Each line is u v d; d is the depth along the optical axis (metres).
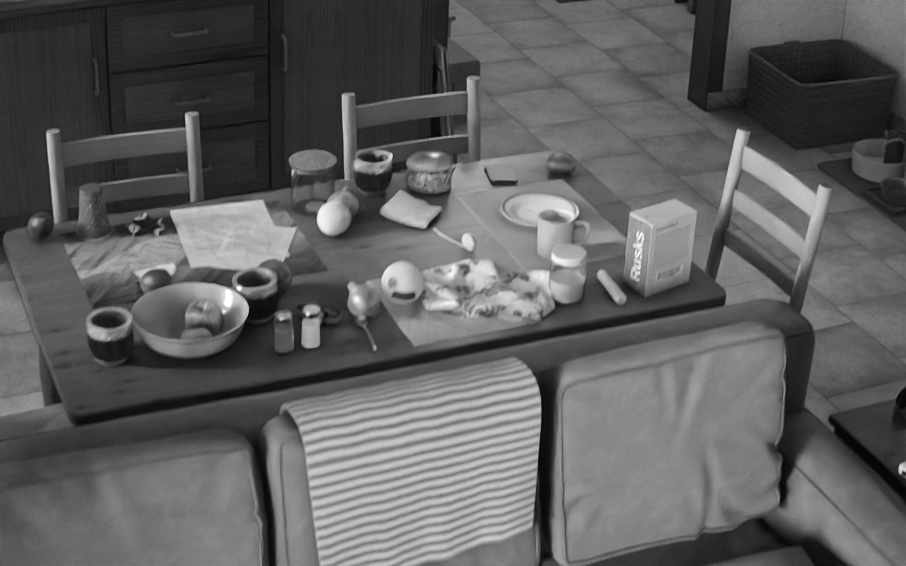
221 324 3.209
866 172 5.799
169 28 4.827
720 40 6.196
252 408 2.939
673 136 6.097
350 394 2.828
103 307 3.329
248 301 3.251
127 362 3.145
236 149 5.102
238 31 4.921
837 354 4.733
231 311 3.255
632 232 3.423
